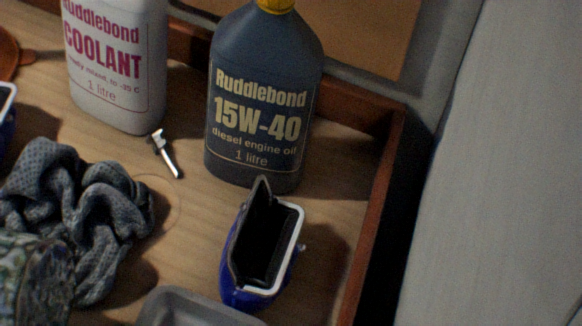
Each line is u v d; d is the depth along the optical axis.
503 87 0.511
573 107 0.311
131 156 0.894
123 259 0.820
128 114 0.884
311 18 0.874
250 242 0.848
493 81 0.567
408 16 0.831
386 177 0.859
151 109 0.883
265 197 0.819
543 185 0.324
